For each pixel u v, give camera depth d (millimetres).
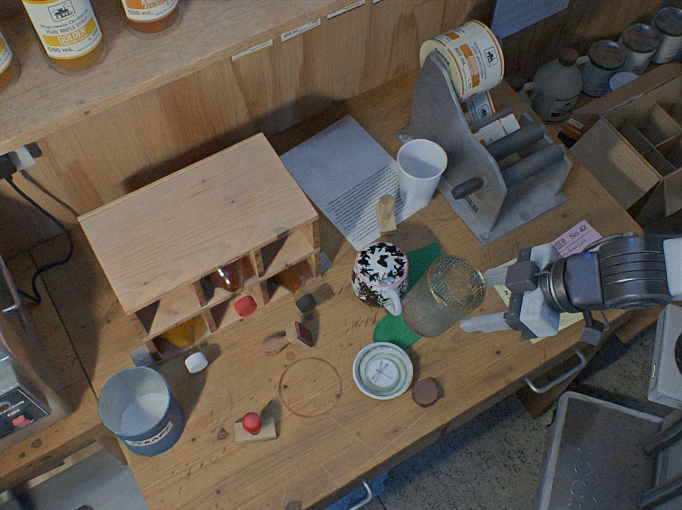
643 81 1577
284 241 1178
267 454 1130
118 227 1075
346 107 1450
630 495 1820
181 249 1058
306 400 1170
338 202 1345
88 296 1255
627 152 1460
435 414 1160
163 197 1099
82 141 1168
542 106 1739
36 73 885
